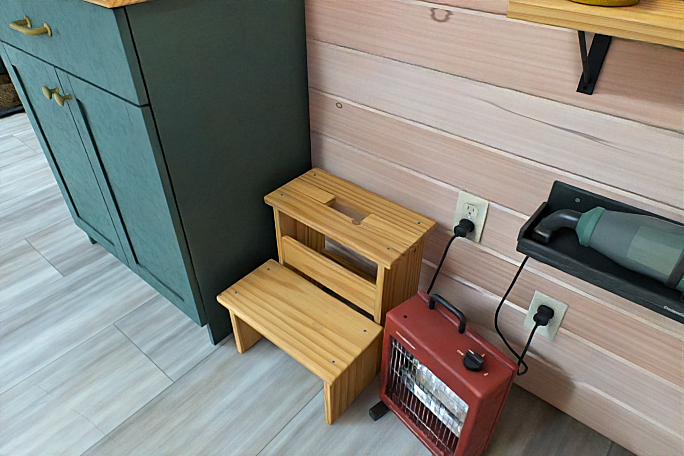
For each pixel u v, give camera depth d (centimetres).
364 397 116.2
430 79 93.0
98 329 133.1
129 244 128.2
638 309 87.7
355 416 112.2
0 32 113.5
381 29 94.8
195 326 134.1
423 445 106.6
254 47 98.2
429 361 88.6
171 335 131.5
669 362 88.7
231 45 93.5
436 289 121.3
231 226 114.6
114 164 108.0
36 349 127.5
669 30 49.1
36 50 103.7
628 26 51.2
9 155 213.2
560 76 77.0
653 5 55.4
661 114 70.3
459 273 113.2
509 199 94.4
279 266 122.7
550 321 101.6
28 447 106.0
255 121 106.8
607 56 71.3
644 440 101.2
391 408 110.0
